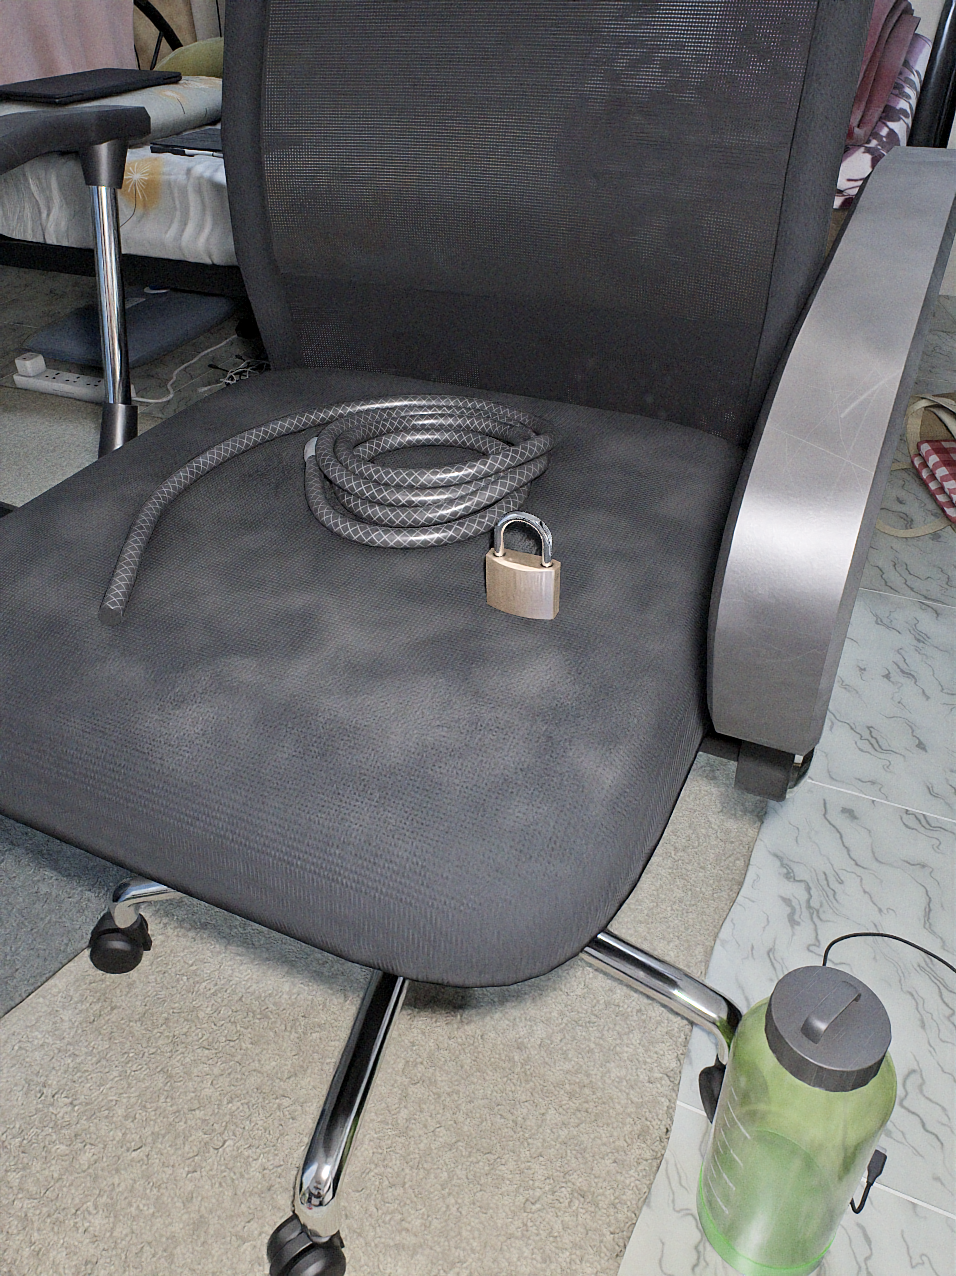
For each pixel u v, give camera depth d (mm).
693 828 1085
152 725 493
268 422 740
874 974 940
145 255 1881
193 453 701
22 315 2630
